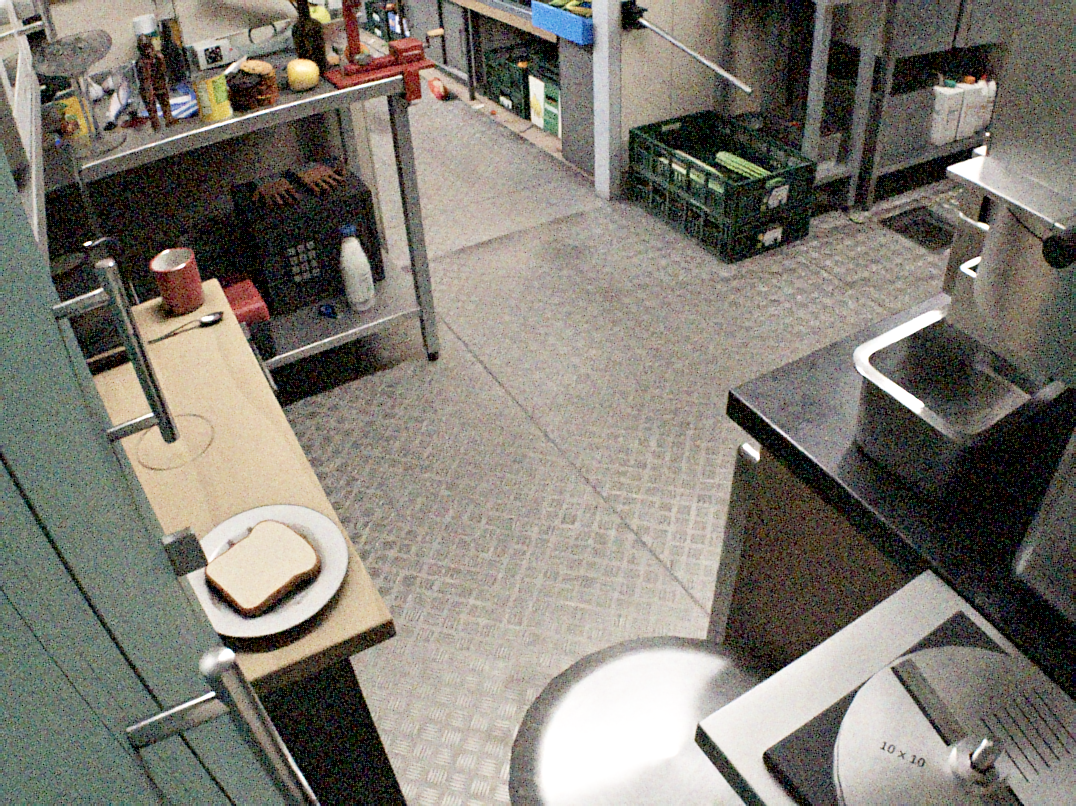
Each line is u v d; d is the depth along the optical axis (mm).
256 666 859
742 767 560
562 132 3562
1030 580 617
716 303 2694
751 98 3344
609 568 1888
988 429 669
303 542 961
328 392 2430
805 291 2731
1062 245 489
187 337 1351
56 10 1922
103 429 498
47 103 1824
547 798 843
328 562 950
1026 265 557
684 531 1961
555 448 2204
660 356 2488
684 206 2959
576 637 1749
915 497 748
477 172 3553
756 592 973
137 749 245
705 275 2828
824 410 850
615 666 967
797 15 3216
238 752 495
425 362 2519
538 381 2423
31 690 172
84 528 318
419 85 1964
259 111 1818
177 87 1995
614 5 2792
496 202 3319
